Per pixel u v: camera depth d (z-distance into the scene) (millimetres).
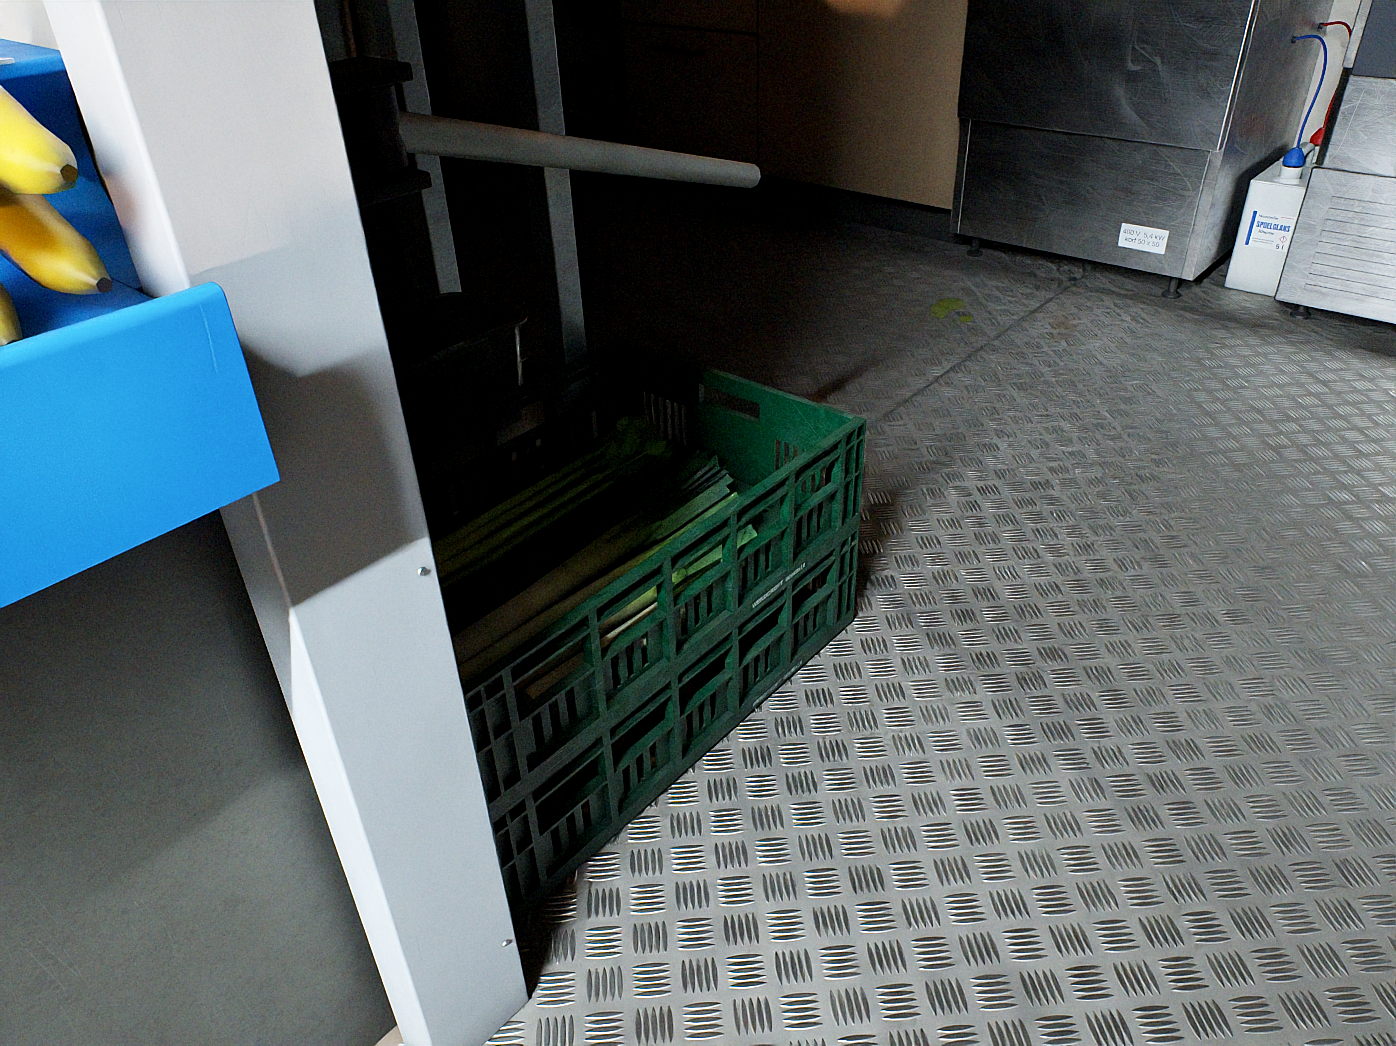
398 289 2470
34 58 537
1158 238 2199
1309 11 2177
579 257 2621
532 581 1197
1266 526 1526
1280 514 1552
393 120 612
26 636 553
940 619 1370
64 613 564
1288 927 973
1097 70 2102
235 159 478
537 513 1258
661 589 1000
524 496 1269
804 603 1259
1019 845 1061
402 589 647
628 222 2851
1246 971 937
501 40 3300
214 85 460
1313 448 1711
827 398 1919
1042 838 1067
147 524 458
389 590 639
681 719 1104
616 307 2330
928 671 1286
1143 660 1290
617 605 950
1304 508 1563
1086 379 1951
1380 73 1849
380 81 586
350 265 542
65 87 559
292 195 505
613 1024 914
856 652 1320
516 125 3457
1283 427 1773
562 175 1250
